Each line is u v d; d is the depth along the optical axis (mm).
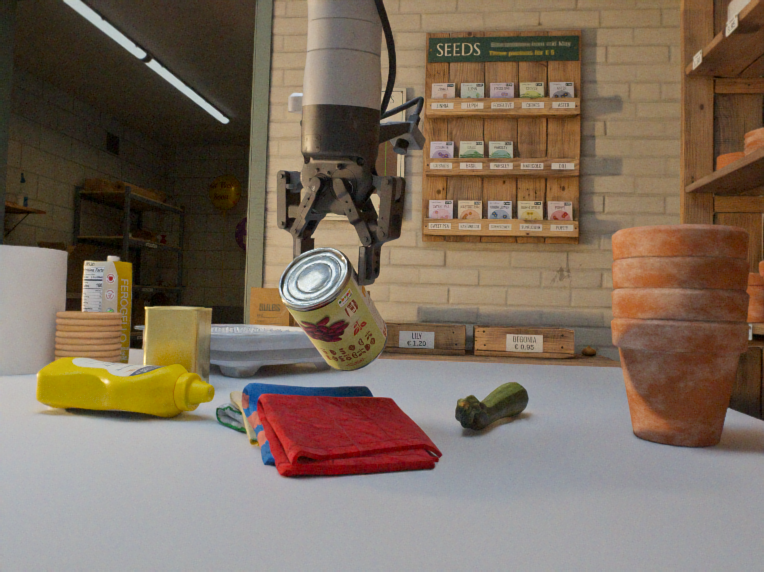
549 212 2037
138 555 309
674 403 587
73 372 661
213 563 303
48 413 667
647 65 2057
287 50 2211
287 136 2197
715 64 1463
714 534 359
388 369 1214
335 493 422
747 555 328
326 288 577
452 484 450
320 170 601
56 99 4943
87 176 5398
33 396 772
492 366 1328
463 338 1849
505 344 1835
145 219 6434
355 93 558
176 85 4684
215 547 323
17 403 720
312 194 602
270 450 497
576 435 634
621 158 2058
